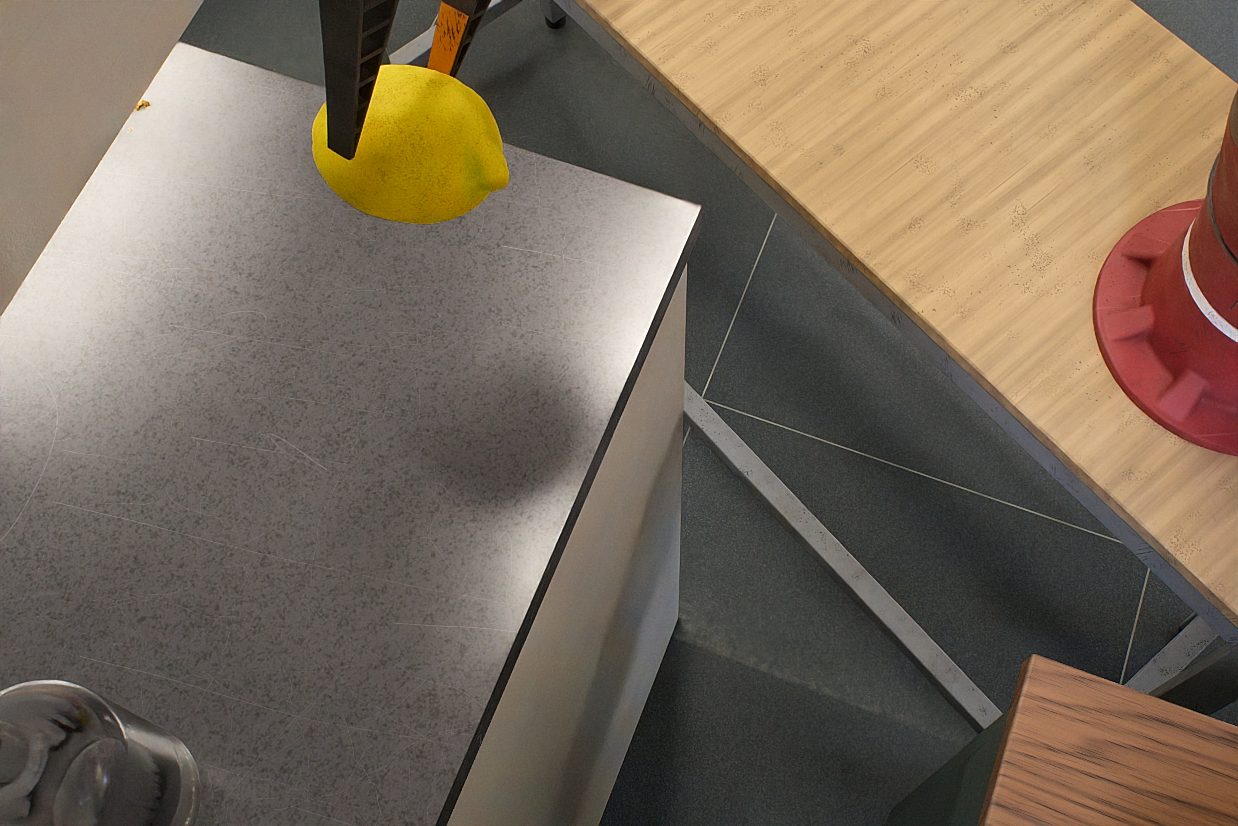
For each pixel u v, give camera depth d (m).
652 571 1.258
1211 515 0.924
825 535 1.582
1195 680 1.003
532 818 1.043
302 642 0.749
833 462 1.763
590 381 0.807
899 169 1.045
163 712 0.736
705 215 1.923
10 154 0.218
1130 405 0.959
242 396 0.811
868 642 1.666
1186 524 0.922
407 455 0.792
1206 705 1.014
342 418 0.803
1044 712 0.837
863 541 1.718
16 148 0.219
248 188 0.872
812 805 1.590
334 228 0.857
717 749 1.620
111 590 0.765
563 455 0.788
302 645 0.748
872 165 1.048
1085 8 1.102
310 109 0.895
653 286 0.832
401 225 0.856
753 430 1.786
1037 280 1.002
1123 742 0.828
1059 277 1.002
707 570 1.710
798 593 1.694
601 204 0.857
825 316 1.850
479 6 0.639
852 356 1.824
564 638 0.904
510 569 0.761
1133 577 1.687
